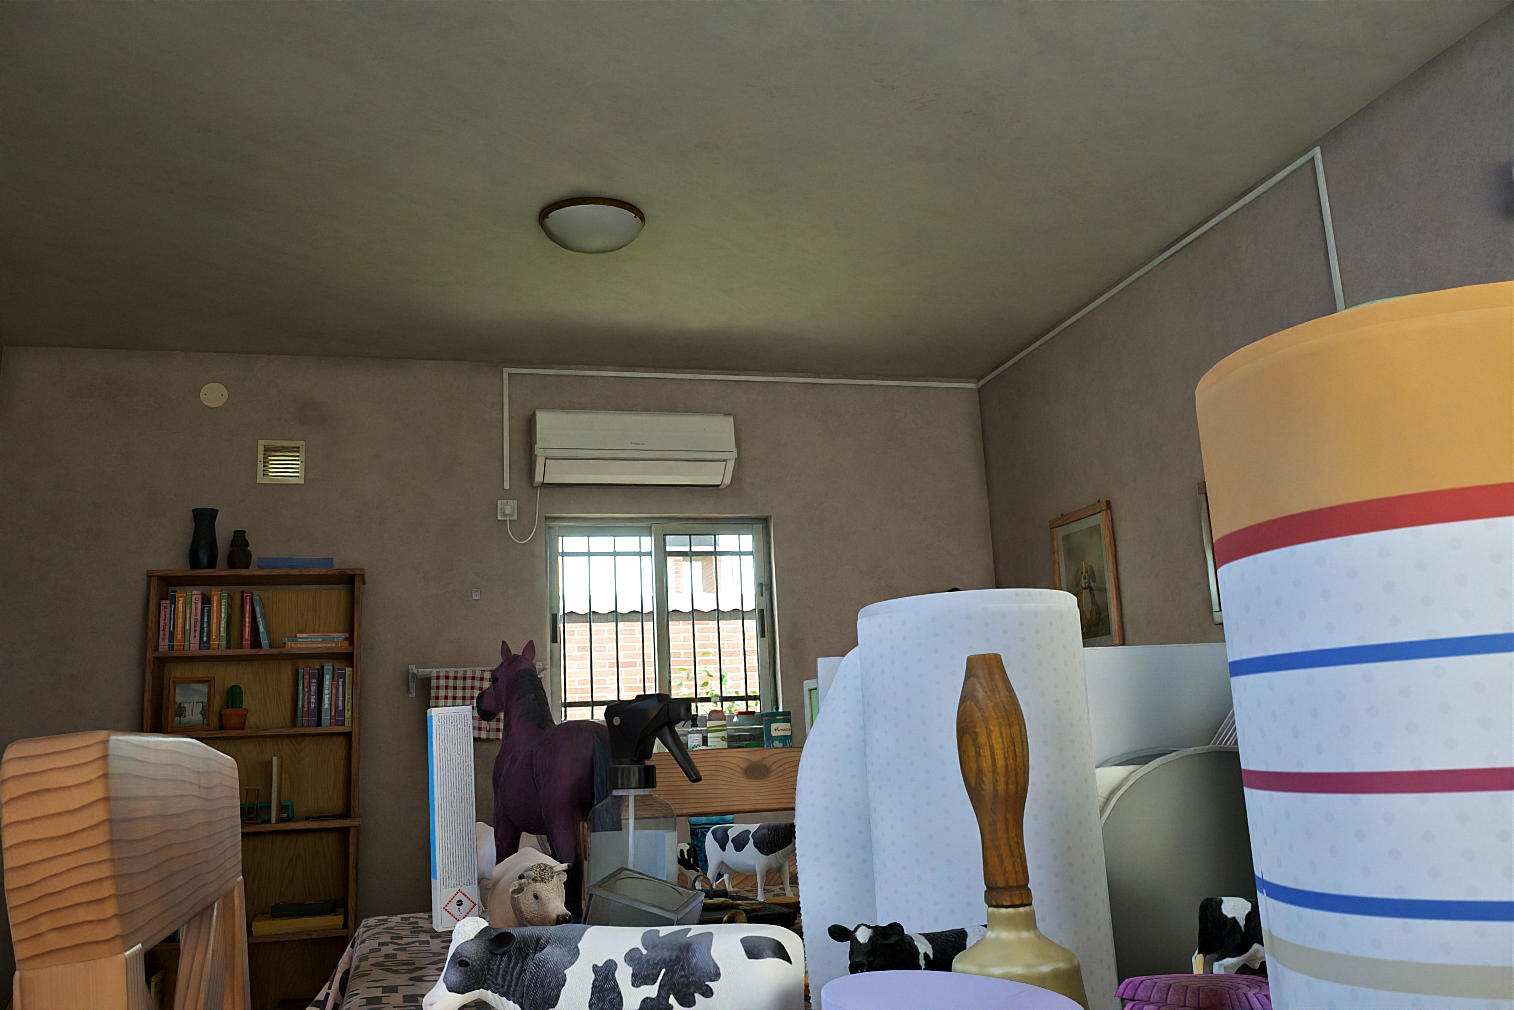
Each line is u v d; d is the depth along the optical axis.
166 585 4.714
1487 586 0.316
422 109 3.281
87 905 0.443
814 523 5.501
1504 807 0.308
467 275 4.367
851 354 5.419
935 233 4.218
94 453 4.805
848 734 0.708
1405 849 0.319
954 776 0.598
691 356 5.338
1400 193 3.385
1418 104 3.328
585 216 3.835
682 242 4.186
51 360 4.837
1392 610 0.326
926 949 0.525
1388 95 3.430
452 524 5.097
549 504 5.217
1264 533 0.360
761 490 5.470
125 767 0.481
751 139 3.525
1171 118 3.528
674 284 4.542
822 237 4.204
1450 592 0.319
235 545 4.658
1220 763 0.725
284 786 4.710
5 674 4.568
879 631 0.637
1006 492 5.567
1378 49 3.229
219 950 0.786
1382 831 0.323
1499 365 0.325
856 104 3.367
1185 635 4.291
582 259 4.282
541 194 3.791
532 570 5.140
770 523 5.478
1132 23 3.057
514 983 0.437
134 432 4.858
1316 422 0.344
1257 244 3.949
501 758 1.005
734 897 1.116
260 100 3.199
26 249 3.986
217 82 3.109
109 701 4.637
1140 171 3.842
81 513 4.748
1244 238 4.011
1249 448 0.366
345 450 5.050
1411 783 0.319
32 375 4.807
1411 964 0.316
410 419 5.143
